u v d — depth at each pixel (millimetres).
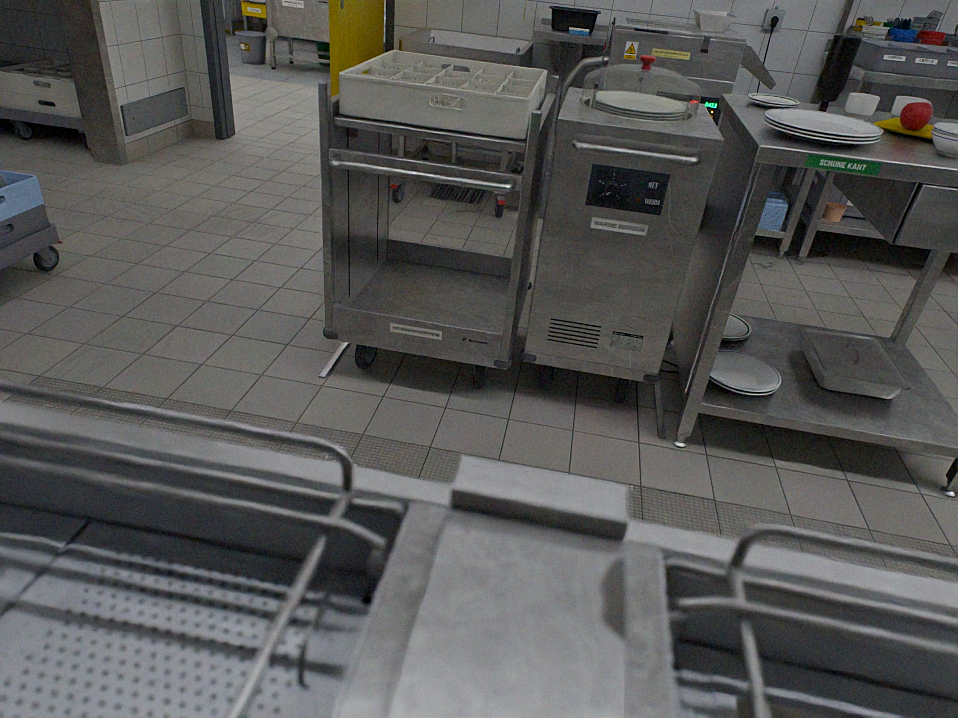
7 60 4371
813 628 470
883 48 2944
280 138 4542
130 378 2103
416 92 1746
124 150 3763
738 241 1720
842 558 1735
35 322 2325
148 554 608
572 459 1966
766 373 2078
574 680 415
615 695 410
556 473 550
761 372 2089
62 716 484
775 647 569
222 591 581
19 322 2315
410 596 478
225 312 2503
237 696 398
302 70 6642
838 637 551
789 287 3194
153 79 3920
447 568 479
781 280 3257
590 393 2270
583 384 2313
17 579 575
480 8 3752
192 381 2119
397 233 3317
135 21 3699
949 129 1682
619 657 432
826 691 556
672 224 1817
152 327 2367
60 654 522
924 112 1746
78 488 619
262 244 3053
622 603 468
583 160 1773
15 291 2489
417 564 502
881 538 1812
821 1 3479
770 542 1758
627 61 3186
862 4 3458
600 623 452
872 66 2997
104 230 3016
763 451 2086
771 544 1752
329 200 1880
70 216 3110
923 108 1745
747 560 537
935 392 2148
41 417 605
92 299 2492
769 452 2085
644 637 467
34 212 2471
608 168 1771
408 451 1928
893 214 1673
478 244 3295
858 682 566
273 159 4136
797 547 1752
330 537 508
